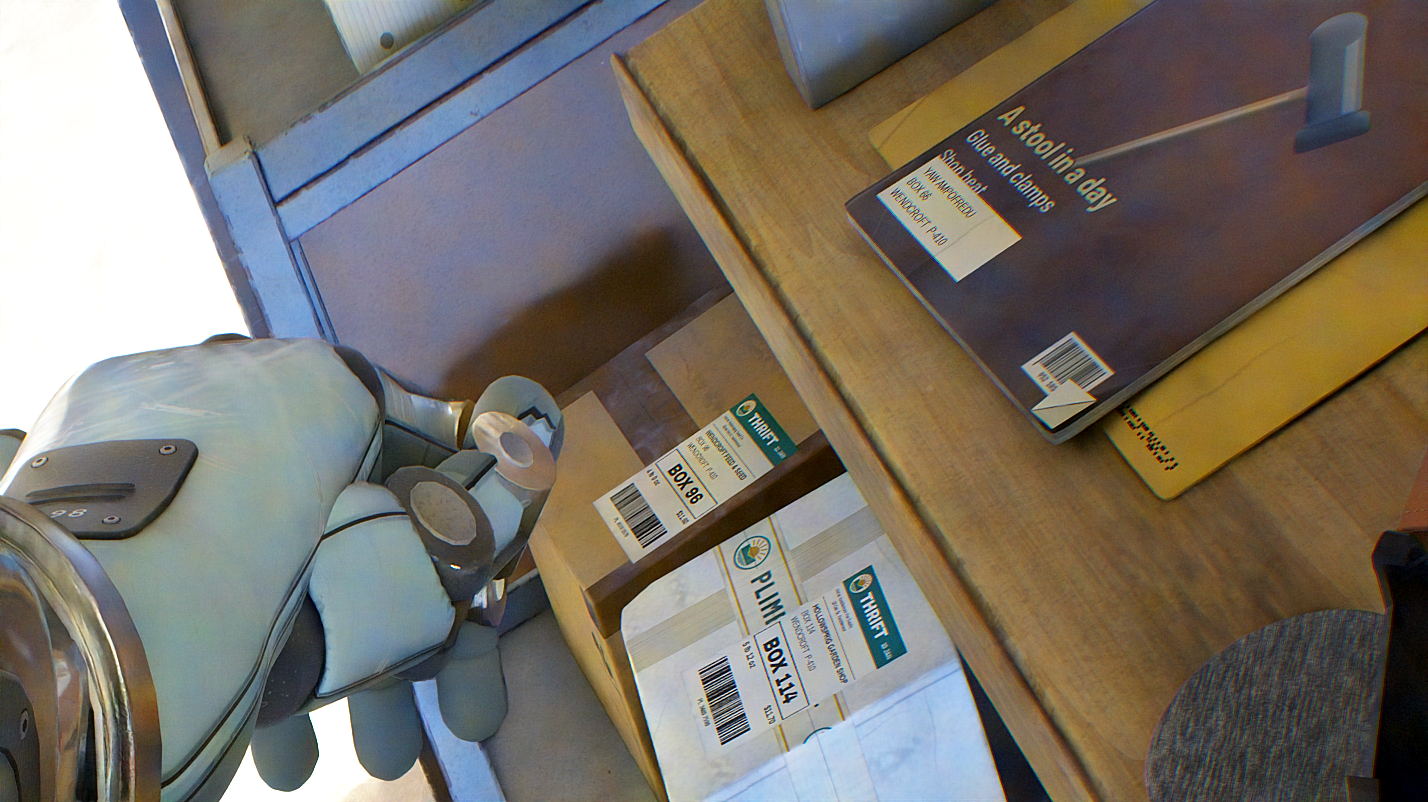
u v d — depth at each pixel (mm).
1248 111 1181
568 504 2496
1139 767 978
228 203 1773
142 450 567
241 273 2770
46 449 581
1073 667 1027
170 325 4016
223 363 599
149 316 4066
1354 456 1030
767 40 1447
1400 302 1065
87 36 4897
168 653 521
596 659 2498
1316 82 1172
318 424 585
